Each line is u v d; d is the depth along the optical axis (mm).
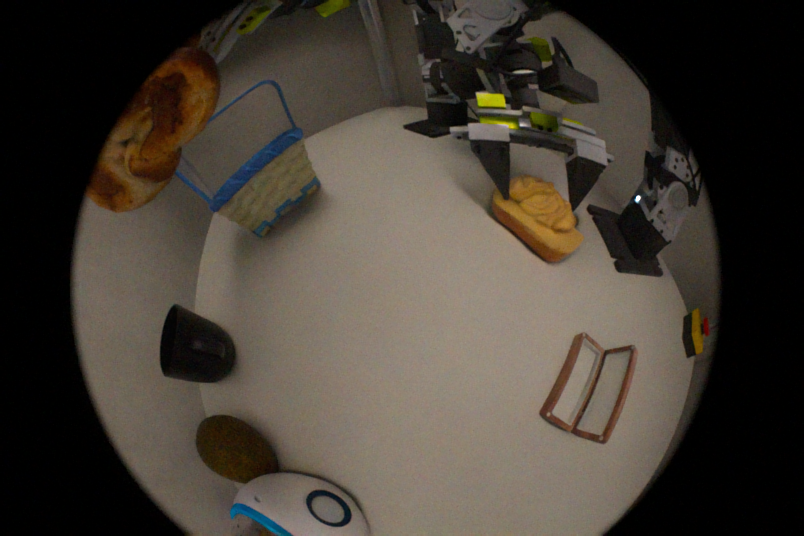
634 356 59
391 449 121
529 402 116
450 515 76
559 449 83
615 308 122
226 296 233
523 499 66
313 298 197
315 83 558
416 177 262
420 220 219
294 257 232
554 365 123
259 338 188
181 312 109
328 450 125
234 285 238
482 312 160
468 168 257
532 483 74
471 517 70
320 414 142
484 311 160
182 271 349
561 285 153
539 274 163
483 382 134
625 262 128
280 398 153
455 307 167
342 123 535
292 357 171
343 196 271
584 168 100
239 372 171
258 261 247
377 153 326
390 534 69
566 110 272
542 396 115
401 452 118
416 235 210
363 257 209
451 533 61
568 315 138
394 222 225
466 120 329
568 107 254
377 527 75
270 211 234
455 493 90
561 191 211
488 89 124
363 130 428
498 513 64
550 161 253
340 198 270
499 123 126
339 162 338
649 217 73
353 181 287
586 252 160
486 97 109
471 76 116
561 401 102
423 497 92
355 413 139
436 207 225
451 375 142
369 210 243
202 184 360
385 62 367
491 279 172
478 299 166
